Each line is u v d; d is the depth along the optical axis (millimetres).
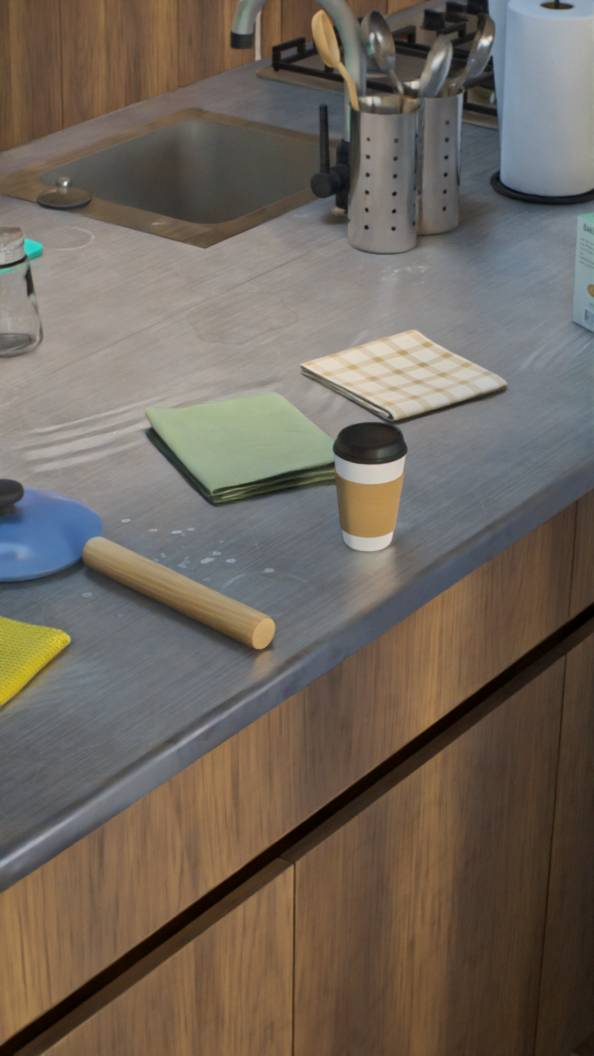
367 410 2402
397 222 2785
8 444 2323
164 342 2556
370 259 2788
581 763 2526
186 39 5511
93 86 5290
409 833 2246
